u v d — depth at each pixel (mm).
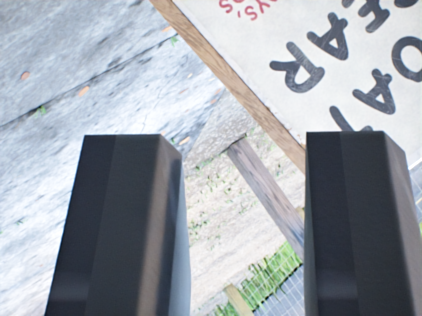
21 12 2804
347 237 94
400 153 106
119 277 91
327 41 2391
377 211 96
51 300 89
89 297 89
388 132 2415
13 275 5207
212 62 2488
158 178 102
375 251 92
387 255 92
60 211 4719
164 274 93
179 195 103
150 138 107
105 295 89
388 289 88
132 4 3205
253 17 2426
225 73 2487
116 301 88
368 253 92
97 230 96
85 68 3423
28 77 3206
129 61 3612
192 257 8121
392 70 2367
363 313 86
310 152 104
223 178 6262
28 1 2774
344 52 2387
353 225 95
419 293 89
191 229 7070
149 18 3385
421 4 2302
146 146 106
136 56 3611
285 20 2405
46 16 2917
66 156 4092
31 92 3323
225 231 8002
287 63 2436
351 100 2418
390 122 2406
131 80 3790
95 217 97
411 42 2335
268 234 9631
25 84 3239
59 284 90
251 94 2484
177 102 4363
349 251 92
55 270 92
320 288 89
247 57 2460
